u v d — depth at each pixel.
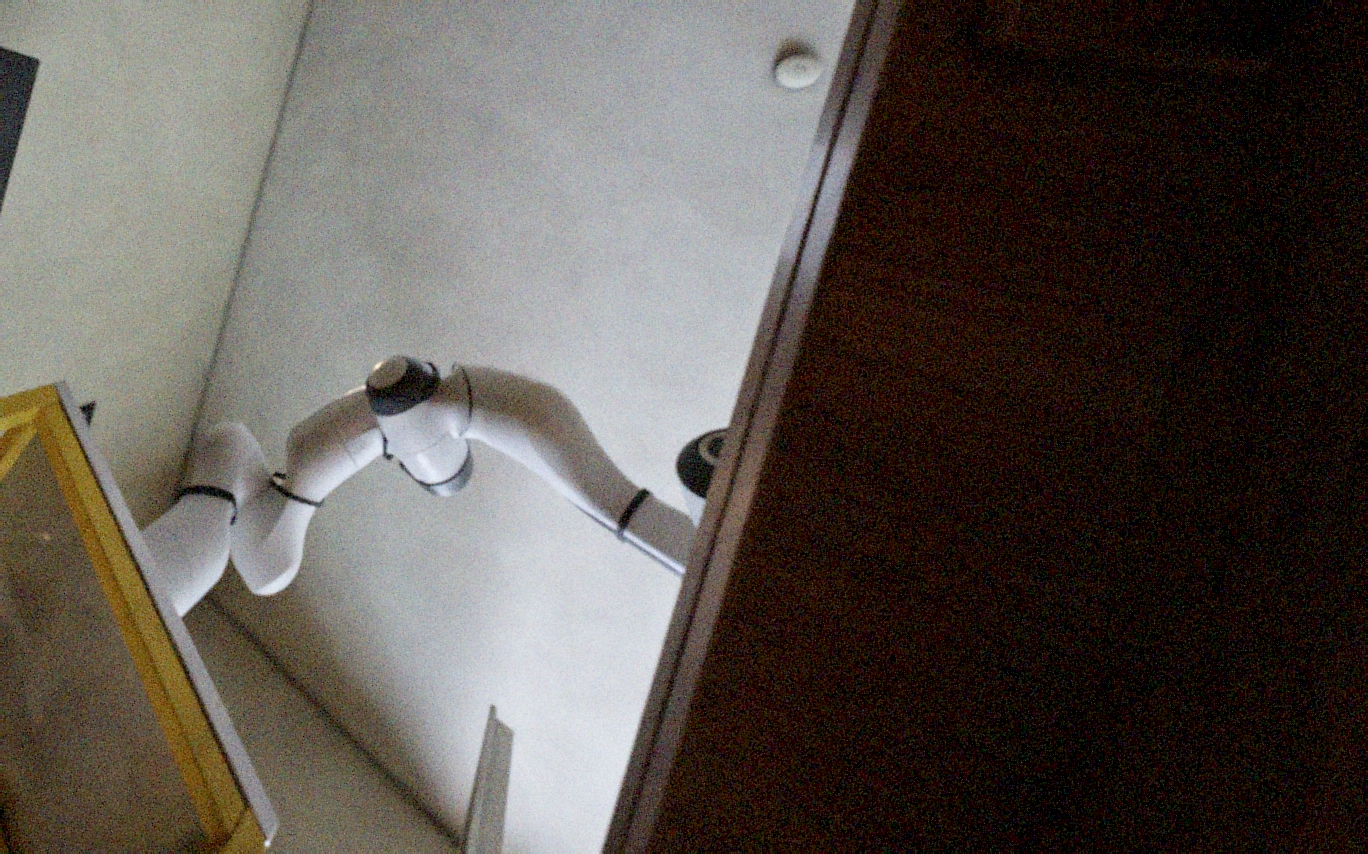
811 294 0.195
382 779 1.897
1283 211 0.124
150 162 1.906
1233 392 0.124
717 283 1.587
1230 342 0.127
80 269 1.749
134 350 2.090
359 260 2.255
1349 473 0.104
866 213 0.188
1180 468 0.130
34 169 1.511
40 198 1.552
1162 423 0.136
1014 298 0.167
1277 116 0.131
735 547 0.197
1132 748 0.124
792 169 1.527
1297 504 0.109
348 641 2.066
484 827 1.139
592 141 1.823
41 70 1.454
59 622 0.477
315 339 2.324
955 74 0.180
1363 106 0.116
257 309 2.519
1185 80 0.155
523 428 0.577
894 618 0.172
